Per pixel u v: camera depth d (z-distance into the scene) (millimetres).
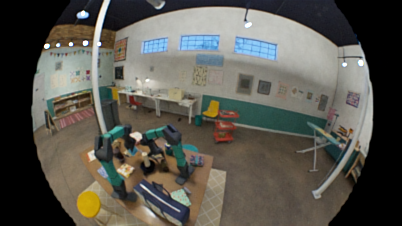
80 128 1749
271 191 1107
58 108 1530
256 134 2943
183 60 3264
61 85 1642
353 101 954
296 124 2811
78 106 2695
